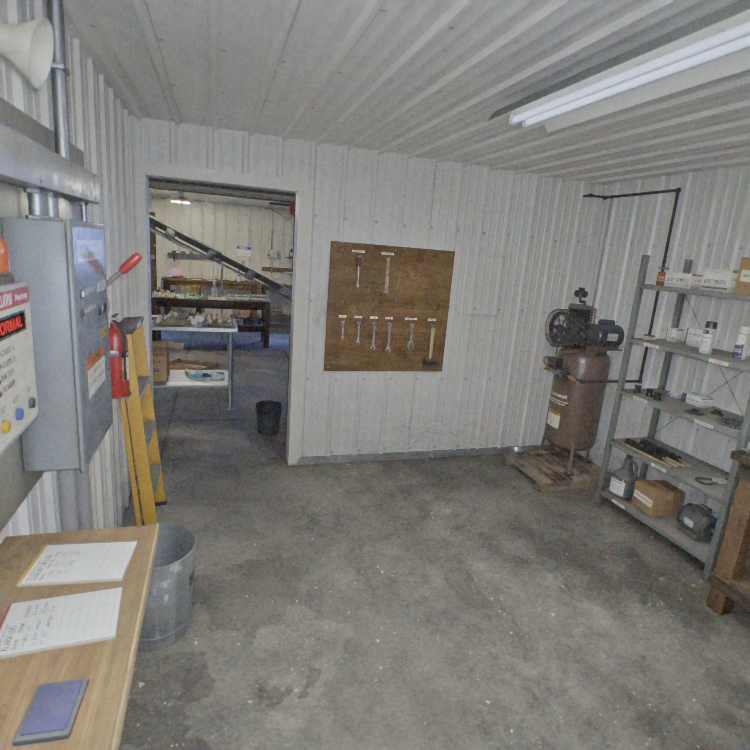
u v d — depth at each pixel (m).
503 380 4.439
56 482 1.753
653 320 3.718
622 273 4.056
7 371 1.001
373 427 4.165
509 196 4.012
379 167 3.668
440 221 3.908
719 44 1.325
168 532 2.319
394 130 2.987
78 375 1.319
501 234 4.090
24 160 1.109
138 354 2.984
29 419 1.121
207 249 8.254
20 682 0.867
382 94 2.321
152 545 1.281
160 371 5.078
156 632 2.086
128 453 2.699
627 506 3.475
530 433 4.668
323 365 3.905
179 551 2.326
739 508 2.516
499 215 4.040
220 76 2.243
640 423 3.890
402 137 3.142
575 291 4.053
